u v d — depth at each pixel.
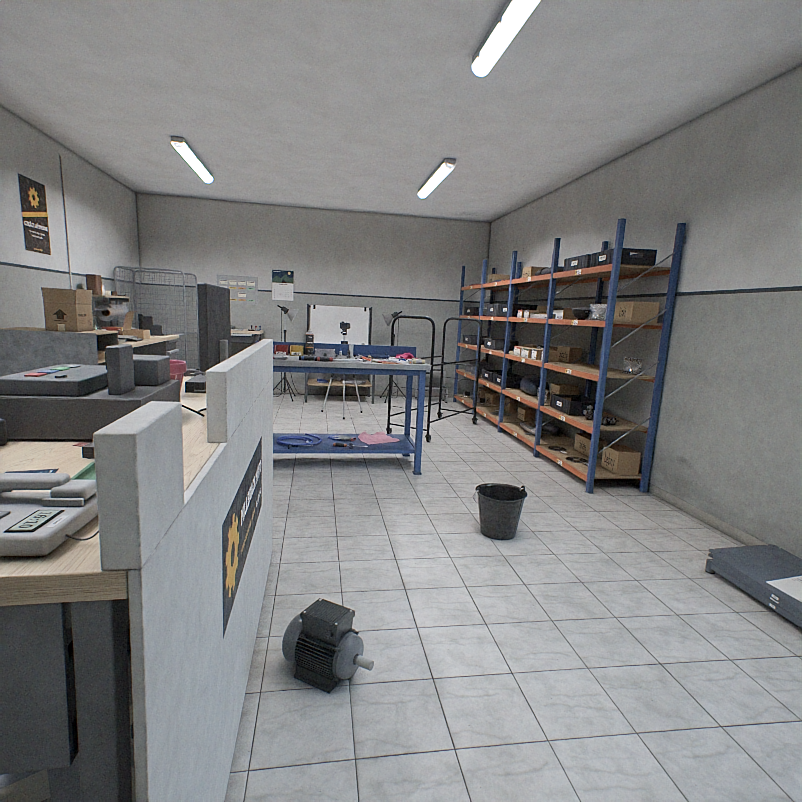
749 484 3.117
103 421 1.236
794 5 2.354
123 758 0.758
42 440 1.233
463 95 3.380
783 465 2.900
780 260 2.944
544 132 3.978
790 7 2.368
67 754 0.724
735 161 3.274
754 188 3.129
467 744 1.585
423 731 1.624
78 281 5.330
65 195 5.013
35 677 0.696
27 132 4.414
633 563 2.821
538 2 2.251
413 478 4.078
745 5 2.359
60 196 4.959
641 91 3.228
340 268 7.562
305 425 5.750
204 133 4.394
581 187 5.143
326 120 3.937
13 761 0.713
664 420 3.863
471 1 2.388
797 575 2.518
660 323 3.808
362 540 2.934
